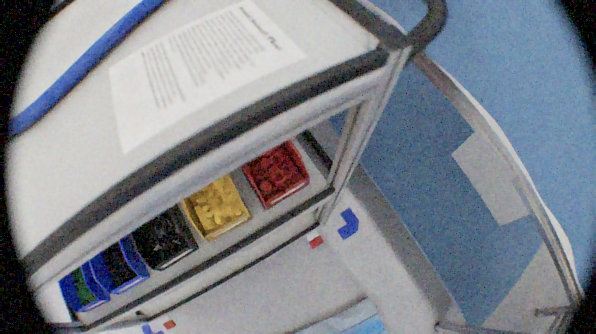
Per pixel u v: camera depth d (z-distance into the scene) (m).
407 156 0.947
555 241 0.288
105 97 0.204
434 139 0.984
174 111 0.198
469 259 0.803
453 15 0.268
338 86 0.211
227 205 0.521
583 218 0.209
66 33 0.258
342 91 0.222
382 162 0.932
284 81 0.213
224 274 0.791
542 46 0.187
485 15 0.230
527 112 0.252
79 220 0.141
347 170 0.463
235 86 0.209
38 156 0.175
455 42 0.294
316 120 0.240
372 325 0.871
